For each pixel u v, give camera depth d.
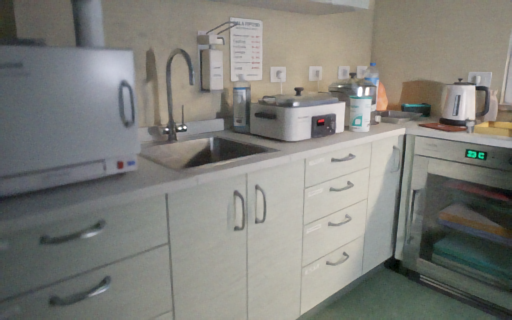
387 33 2.513
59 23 1.300
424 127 1.922
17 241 0.825
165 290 1.117
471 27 2.139
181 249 1.129
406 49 2.436
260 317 1.439
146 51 1.528
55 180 0.956
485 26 2.087
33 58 0.855
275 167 1.345
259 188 1.283
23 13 1.225
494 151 1.642
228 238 1.252
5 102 0.834
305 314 1.767
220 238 1.227
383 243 2.032
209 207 1.173
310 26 2.159
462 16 2.164
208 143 1.648
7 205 0.866
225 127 1.848
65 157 0.940
